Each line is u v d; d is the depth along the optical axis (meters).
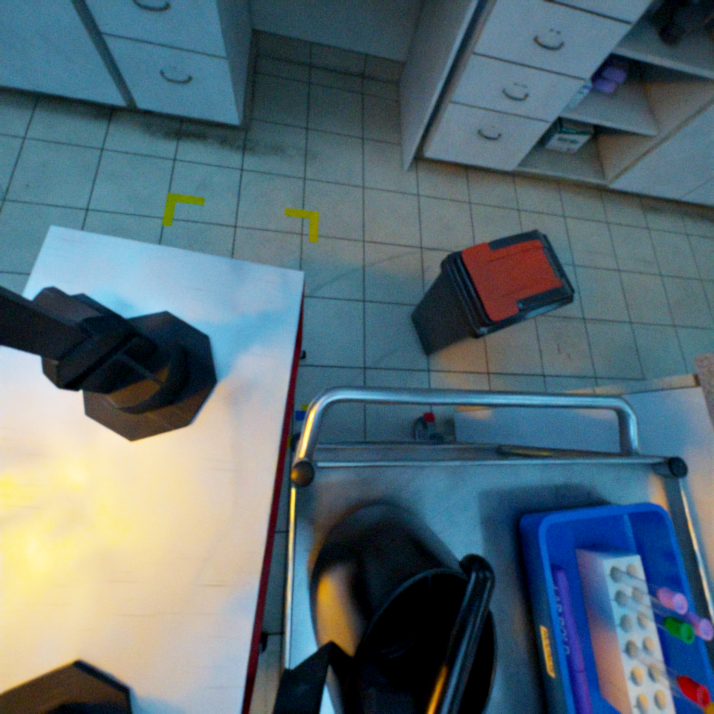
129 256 0.543
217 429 0.501
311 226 1.375
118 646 0.414
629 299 1.610
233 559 0.462
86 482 0.452
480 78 1.122
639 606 0.315
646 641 0.316
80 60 1.075
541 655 0.315
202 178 1.337
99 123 1.313
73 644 0.407
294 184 1.414
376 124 1.590
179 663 0.421
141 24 0.978
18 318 0.249
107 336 0.339
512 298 0.859
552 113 1.243
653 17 1.159
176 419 0.485
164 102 1.212
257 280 0.575
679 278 1.714
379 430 1.210
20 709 0.377
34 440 0.453
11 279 1.105
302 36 1.466
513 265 0.894
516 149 1.404
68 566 0.425
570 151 1.601
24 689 0.382
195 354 0.514
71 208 1.205
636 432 0.423
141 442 0.477
